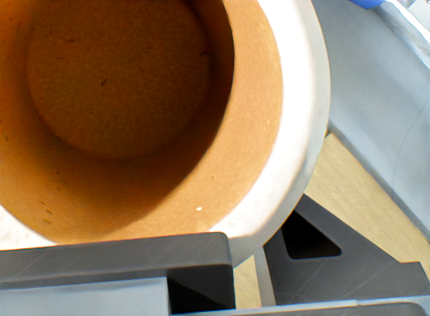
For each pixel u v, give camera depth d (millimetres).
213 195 139
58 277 110
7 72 181
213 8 179
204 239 113
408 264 131
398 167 232
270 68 134
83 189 169
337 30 234
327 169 226
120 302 107
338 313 97
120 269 109
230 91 180
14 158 153
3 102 170
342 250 136
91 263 111
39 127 203
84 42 221
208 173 156
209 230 123
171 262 109
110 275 110
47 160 178
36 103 218
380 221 226
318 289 128
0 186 130
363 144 232
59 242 123
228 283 111
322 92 128
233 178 137
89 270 110
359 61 233
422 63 234
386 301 125
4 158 146
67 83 220
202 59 221
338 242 138
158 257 111
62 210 144
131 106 220
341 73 233
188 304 113
